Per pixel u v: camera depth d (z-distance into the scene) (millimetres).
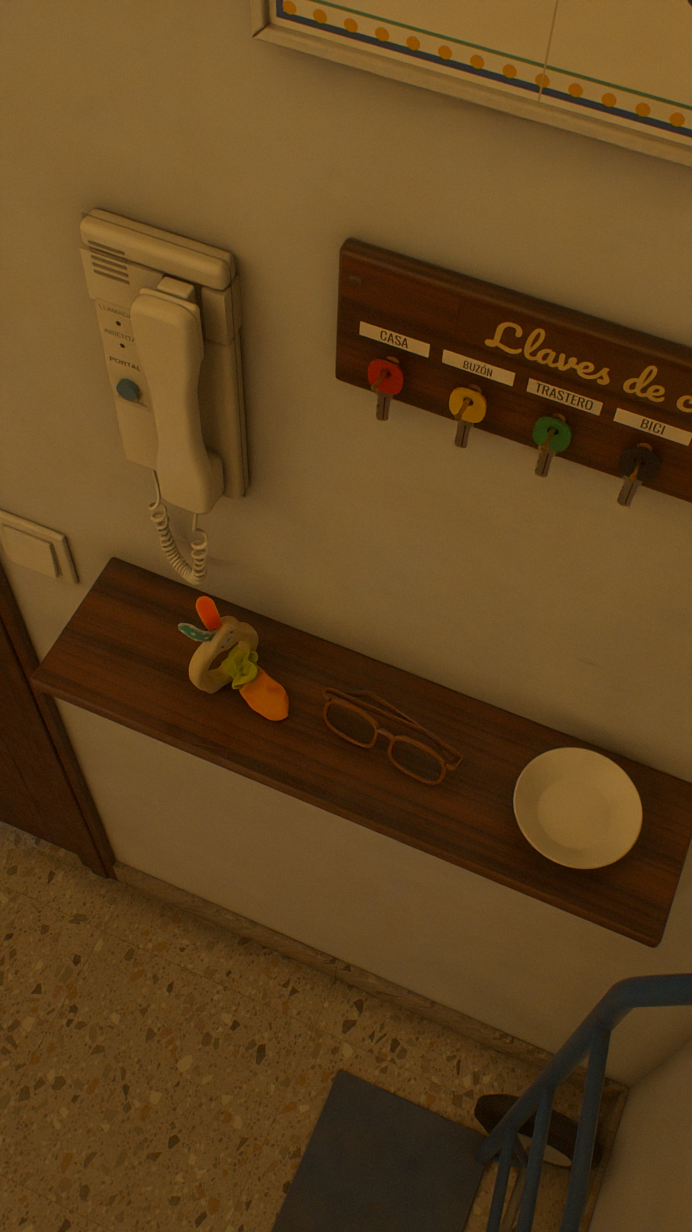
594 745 1039
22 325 887
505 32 536
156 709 1039
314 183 666
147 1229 1787
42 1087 1887
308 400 821
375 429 816
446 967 1732
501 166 607
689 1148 1353
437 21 546
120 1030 1937
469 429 739
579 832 985
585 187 597
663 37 509
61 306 849
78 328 862
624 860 982
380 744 1030
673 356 644
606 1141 1801
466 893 1458
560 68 540
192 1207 1805
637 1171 1569
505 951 1571
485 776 1017
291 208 687
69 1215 1793
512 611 926
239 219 711
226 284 736
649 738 994
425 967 1775
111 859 1978
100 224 740
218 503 974
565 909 971
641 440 702
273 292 749
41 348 901
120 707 1039
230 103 645
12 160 750
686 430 681
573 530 816
